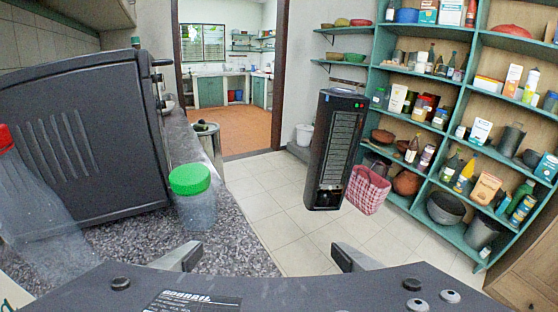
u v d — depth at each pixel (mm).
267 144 2727
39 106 155
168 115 927
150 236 285
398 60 1349
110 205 267
